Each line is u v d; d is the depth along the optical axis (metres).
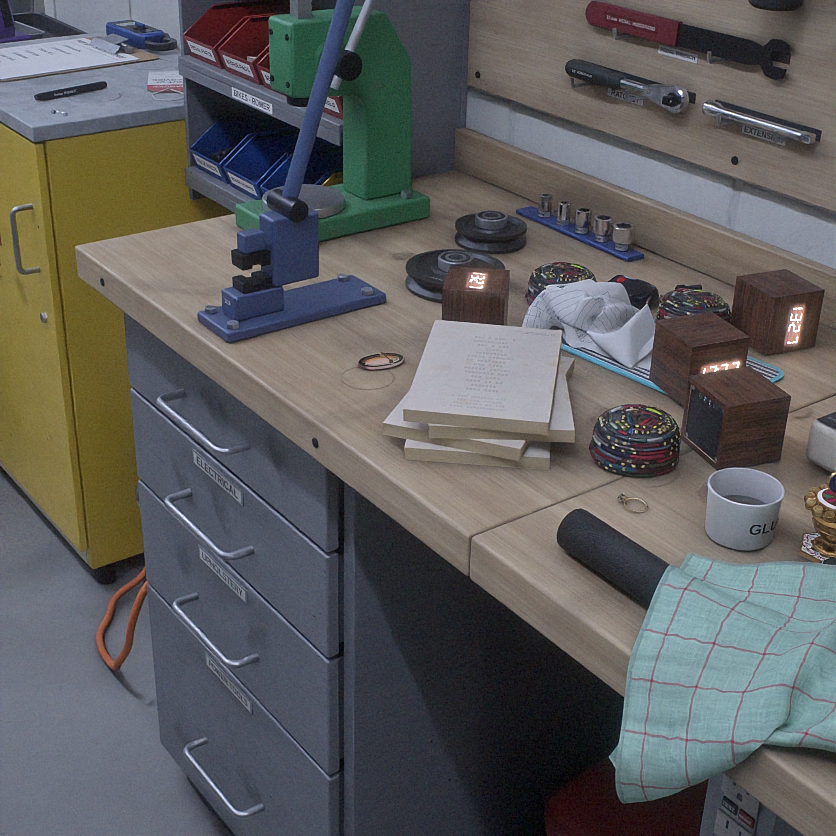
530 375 1.219
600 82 1.617
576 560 1.033
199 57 2.113
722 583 1.006
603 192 1.678
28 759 2.106
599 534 1.005
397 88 1.650
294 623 1.461
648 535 1.067
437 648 1.481
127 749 2.131
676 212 1.589
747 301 1.385
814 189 1.429
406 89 1.659
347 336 1.395
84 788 2.052
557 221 1.697
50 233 2.155
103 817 2.000
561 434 1.152
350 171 1.699
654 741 0.896
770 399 1.143
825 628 0.887
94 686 2.267
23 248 2.254
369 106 1.636
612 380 1.317
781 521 1.091
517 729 1.635
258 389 1.302
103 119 2.124
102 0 2.820
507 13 1.758
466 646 1.511
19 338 2.402
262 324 1.388
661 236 1.615
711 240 1.550
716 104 1.488
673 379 1.269
